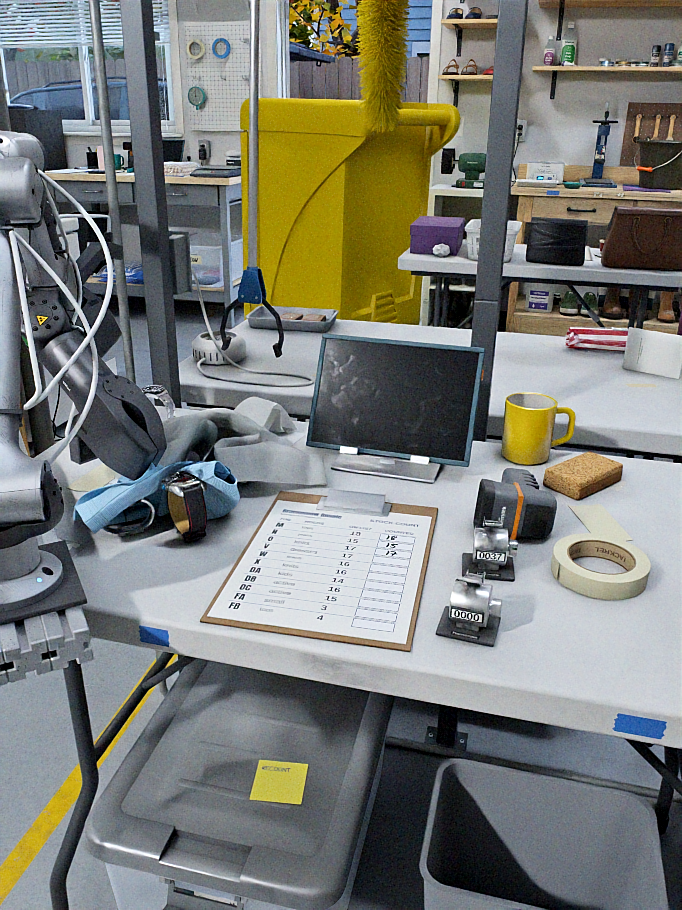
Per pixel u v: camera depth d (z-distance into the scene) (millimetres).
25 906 1302
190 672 1368
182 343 4505
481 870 1176
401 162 3614
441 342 1851
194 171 4482
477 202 4689
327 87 8152
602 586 866
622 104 4281
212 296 4782
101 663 1887
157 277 1389
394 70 1244
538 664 768
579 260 2810
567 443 1397
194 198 4550
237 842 1051
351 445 1183
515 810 1120
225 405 1550
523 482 1060
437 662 769
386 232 3669
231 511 1056
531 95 4382
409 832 1450
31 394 2861
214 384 1548
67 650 746
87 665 1879
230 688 1332
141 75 1253
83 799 1162
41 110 4892
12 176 824
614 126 4335
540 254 2848
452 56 4408
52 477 769
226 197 4502
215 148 4975
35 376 783
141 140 1297
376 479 1154
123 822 1075
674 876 1367
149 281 1397
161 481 972
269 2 4531
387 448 1169
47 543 894
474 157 4366
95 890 1332
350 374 1194
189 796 1119
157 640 839
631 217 2724
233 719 1263
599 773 1585
